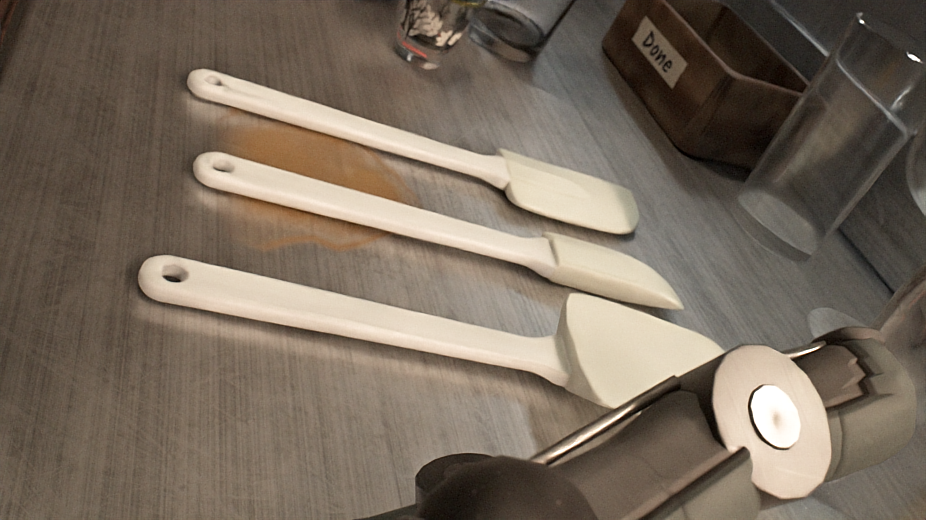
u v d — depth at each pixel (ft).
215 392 0.917
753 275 1.667
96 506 0.766
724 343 1.426
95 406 0.844
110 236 1.033
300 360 1.004
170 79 1.356
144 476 0.807
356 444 0.941
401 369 1.062
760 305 1.583
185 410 0.884
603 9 2.685
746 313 1.537
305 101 1.425
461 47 1.959
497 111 1.769
